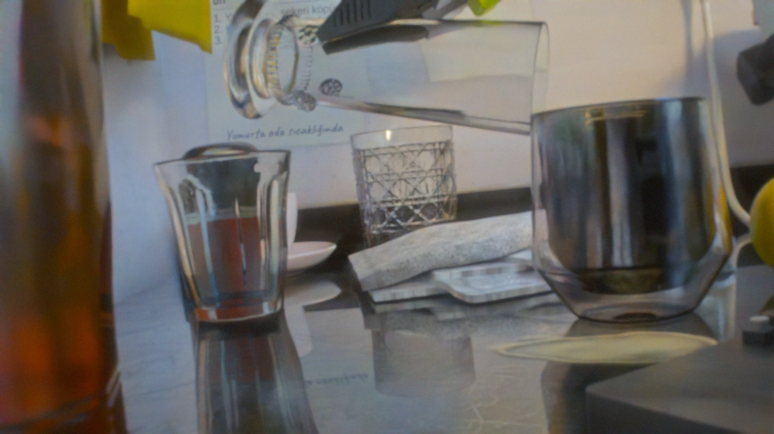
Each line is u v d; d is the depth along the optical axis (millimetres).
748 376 186
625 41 716
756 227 360
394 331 368
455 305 419
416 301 444
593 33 717
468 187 731
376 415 243
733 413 162
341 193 735
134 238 622
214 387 295
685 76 716
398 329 372
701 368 199
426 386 270
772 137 717
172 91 734
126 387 306
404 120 729
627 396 185
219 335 399
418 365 300
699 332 299
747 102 715
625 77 718
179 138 737
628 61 717
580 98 721
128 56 581
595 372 263
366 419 240
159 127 712
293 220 625
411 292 453
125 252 599
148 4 518
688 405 172
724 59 713
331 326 396
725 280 401
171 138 737
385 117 729
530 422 221
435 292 455
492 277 450
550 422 219
